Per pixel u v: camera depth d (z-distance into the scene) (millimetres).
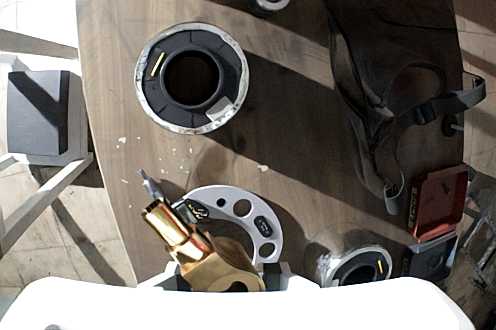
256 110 463
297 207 515
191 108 348
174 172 462
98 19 386
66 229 1296
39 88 911
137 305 116
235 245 186
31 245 1275
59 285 120
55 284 120
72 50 835
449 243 607
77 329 94
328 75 471
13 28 1024
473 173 1416
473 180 1347
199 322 109
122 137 435
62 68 1002
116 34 398
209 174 471
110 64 407
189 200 450
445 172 522
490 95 1601
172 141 451
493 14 1472
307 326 107
